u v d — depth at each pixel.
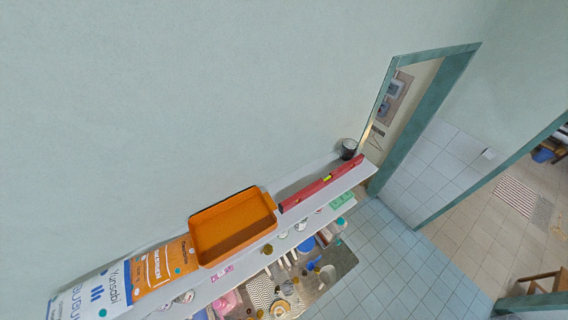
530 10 0.847
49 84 0.210
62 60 0.205
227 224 0.583
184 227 0.573
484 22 0.896
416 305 1.739
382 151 2.262
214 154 0.465
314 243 1.258
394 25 0.524
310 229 0.899
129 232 0.462
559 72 0.848
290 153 0.661
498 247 2.141
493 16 0.916
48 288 0.408
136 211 0.434
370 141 2.371
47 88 0.211
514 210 2.527
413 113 1.641
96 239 0.412
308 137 0.659
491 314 1.653
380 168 2.278
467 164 1.482
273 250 0.815
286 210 0.618
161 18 0.241
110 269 0.452
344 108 0.669
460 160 1.521
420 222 2.161
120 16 0.214
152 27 0.242
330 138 0.756
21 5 0.156
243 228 0.576
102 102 0.262
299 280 1.205
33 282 0.370
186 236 0.539
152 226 0.499
